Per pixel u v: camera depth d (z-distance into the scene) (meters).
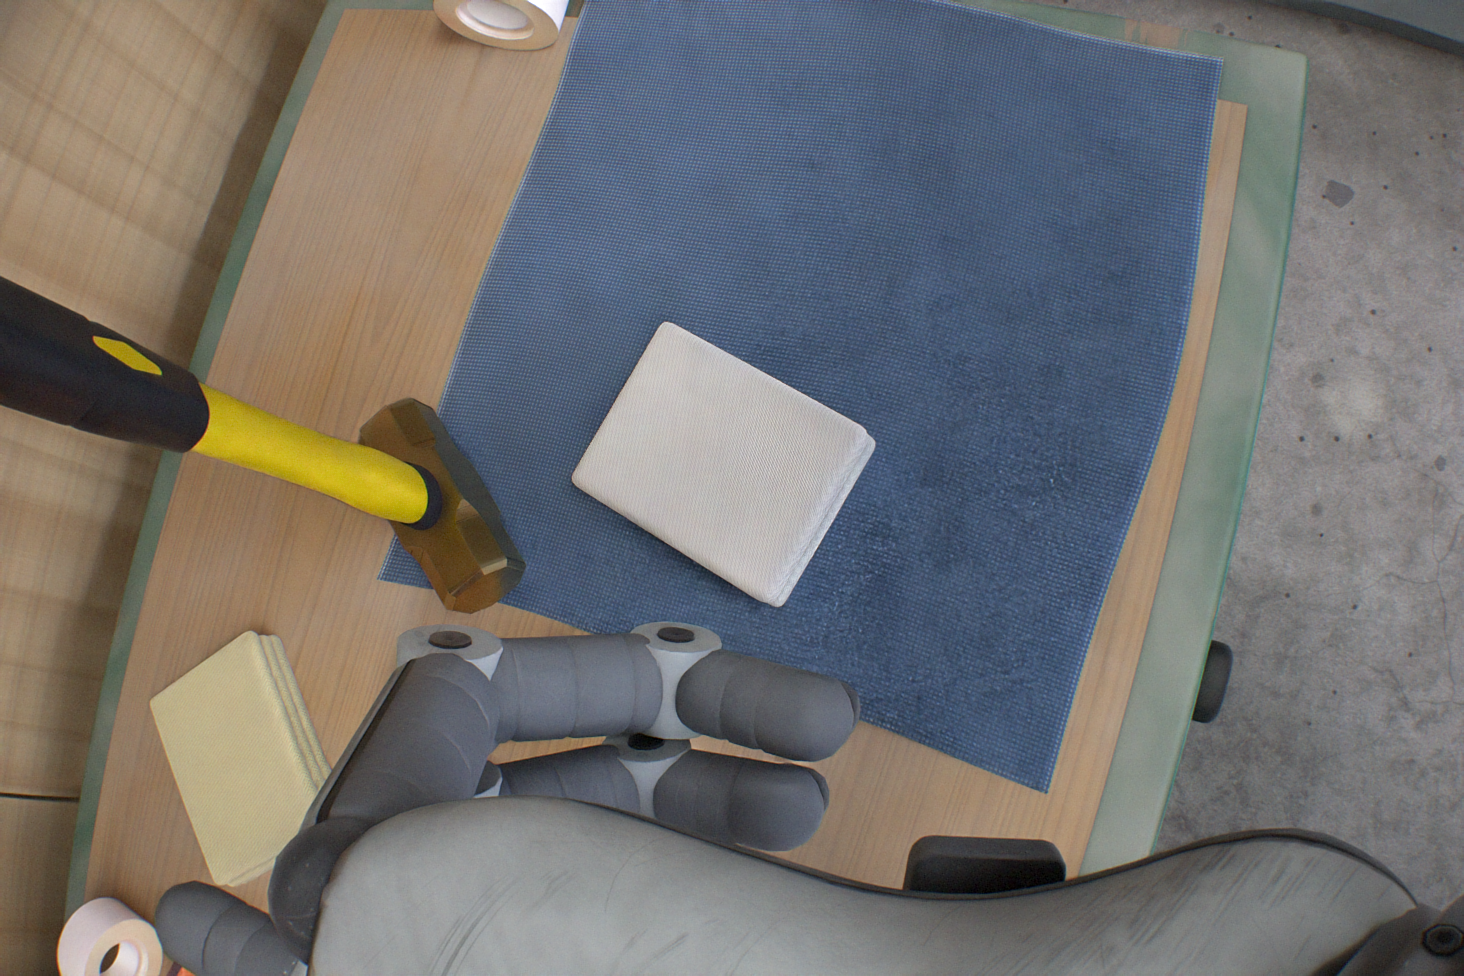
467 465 0.460
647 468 0.421
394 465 0.411
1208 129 0.406
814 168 0.449
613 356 0.459
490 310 0.479
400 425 0.446
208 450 0.322
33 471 0.482
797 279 0.442
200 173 0.539
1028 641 0.392
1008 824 0.383
